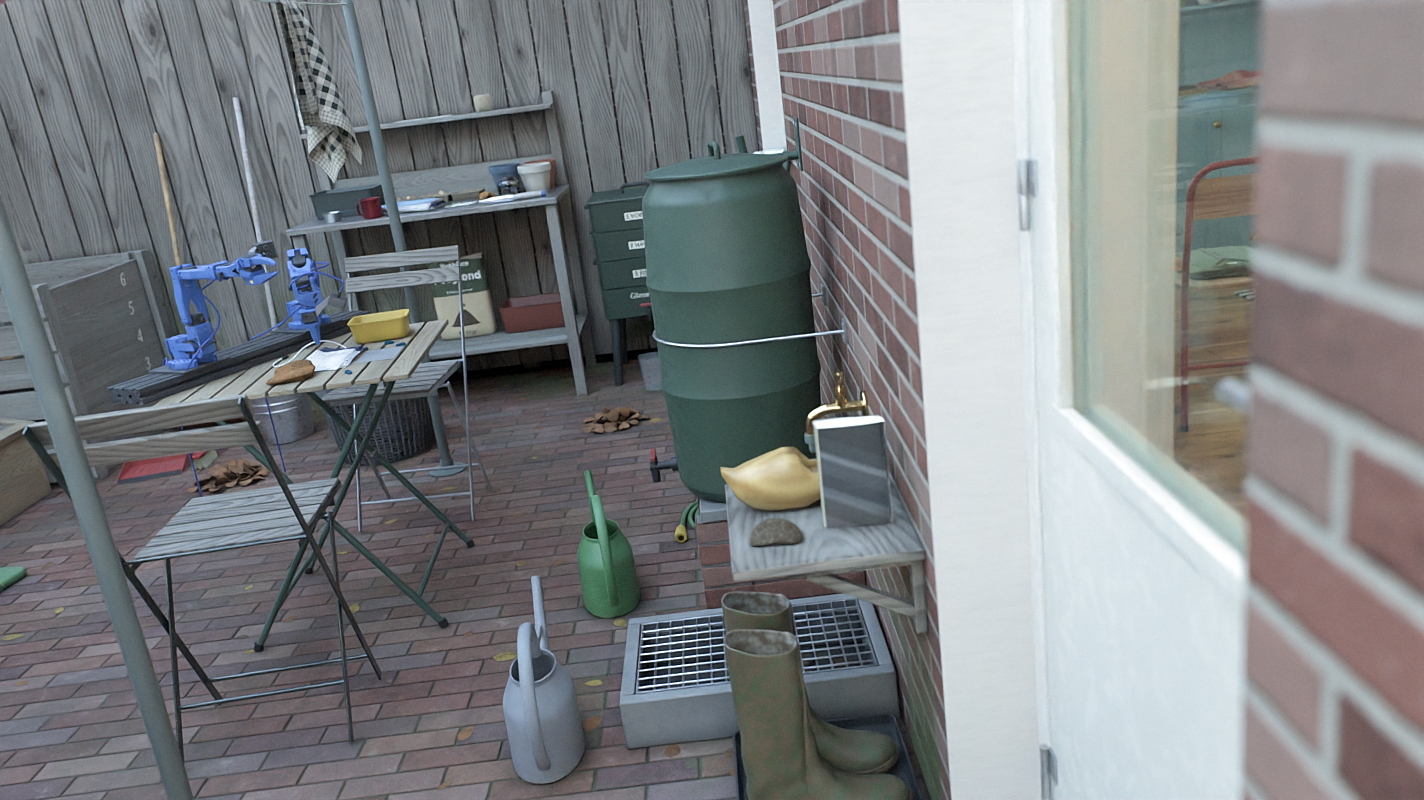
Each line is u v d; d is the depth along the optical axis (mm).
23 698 2788
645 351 5939
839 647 2311
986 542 1615
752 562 1718
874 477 1769
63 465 1774
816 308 3059
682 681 2255
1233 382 798
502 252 5099
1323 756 555
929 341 1520
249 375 2778
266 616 3056
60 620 3209
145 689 1901
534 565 3150
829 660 2456
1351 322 482
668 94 4896
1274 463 564
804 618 2499
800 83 2744
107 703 2705
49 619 3227
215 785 2313
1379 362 465
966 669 1679
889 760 2054
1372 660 500
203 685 2729
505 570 3142
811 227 2914
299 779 2300
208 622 3068
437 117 4792
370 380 2597
